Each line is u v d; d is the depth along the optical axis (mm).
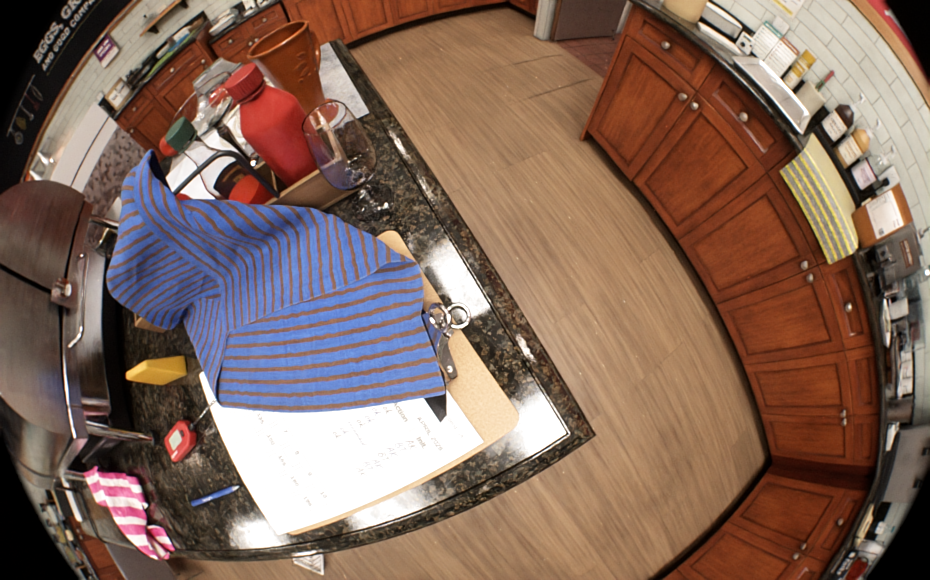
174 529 147
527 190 1347
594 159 1414
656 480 926
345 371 239
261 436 217
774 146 494
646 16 622
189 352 244
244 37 1158
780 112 410
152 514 143
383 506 206
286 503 195
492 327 258
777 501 524
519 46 1774
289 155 219
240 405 223
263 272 272
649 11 579
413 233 285
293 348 245
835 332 423
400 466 215
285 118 187
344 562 806
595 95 1594
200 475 194
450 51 1745
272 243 277
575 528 880
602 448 996
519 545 864
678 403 1034
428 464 216
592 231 1283
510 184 1358
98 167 491
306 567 730
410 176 306
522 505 931
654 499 894
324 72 385
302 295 259
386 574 799
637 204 1332
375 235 285
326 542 191
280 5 1119
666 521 842
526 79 1625
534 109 1527
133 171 115
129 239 131
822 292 471
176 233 172
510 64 1683
